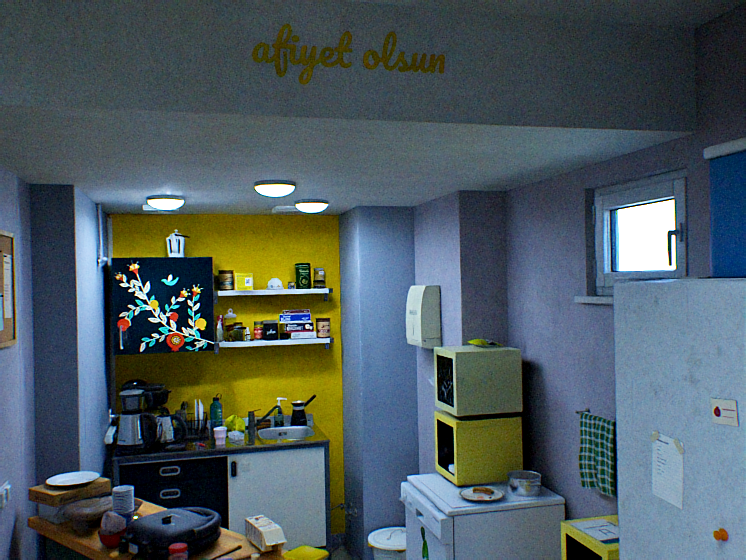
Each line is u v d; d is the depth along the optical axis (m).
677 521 1.564
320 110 2.072
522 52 2.240
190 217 4.734
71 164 2.765
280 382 4.886
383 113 2.122
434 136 2.368
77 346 3.301
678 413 1.552
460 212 3.778
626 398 1.734
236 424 4.556
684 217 2.502
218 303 4.779
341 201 4.176
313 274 4.947
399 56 2.135
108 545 2.577
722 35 2.283
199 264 4.388
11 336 2.826
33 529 2.929
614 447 2.841
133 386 4.358
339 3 2.088
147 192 3.613
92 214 3.904
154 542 2.427
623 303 1.737
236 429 4.546
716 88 2.311
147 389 4.381
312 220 4.947
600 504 3.016
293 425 4.766
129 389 4.380
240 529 4.173
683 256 2.511
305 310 4.782
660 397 1.609
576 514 3.206
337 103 2.086
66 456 3.287
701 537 1.493
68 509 2.799
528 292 3.608
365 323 4.445
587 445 2.983
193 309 4.378
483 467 3.440
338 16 2.087
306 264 4.783
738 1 2.181
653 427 1.636
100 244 4.057
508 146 2.574
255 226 4.845
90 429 3.658
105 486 3.040
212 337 4.407
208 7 1.991
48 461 3.267
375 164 2.900
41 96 1.880
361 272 4.439
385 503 4.475
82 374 3.425
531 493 3.255
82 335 3.447
